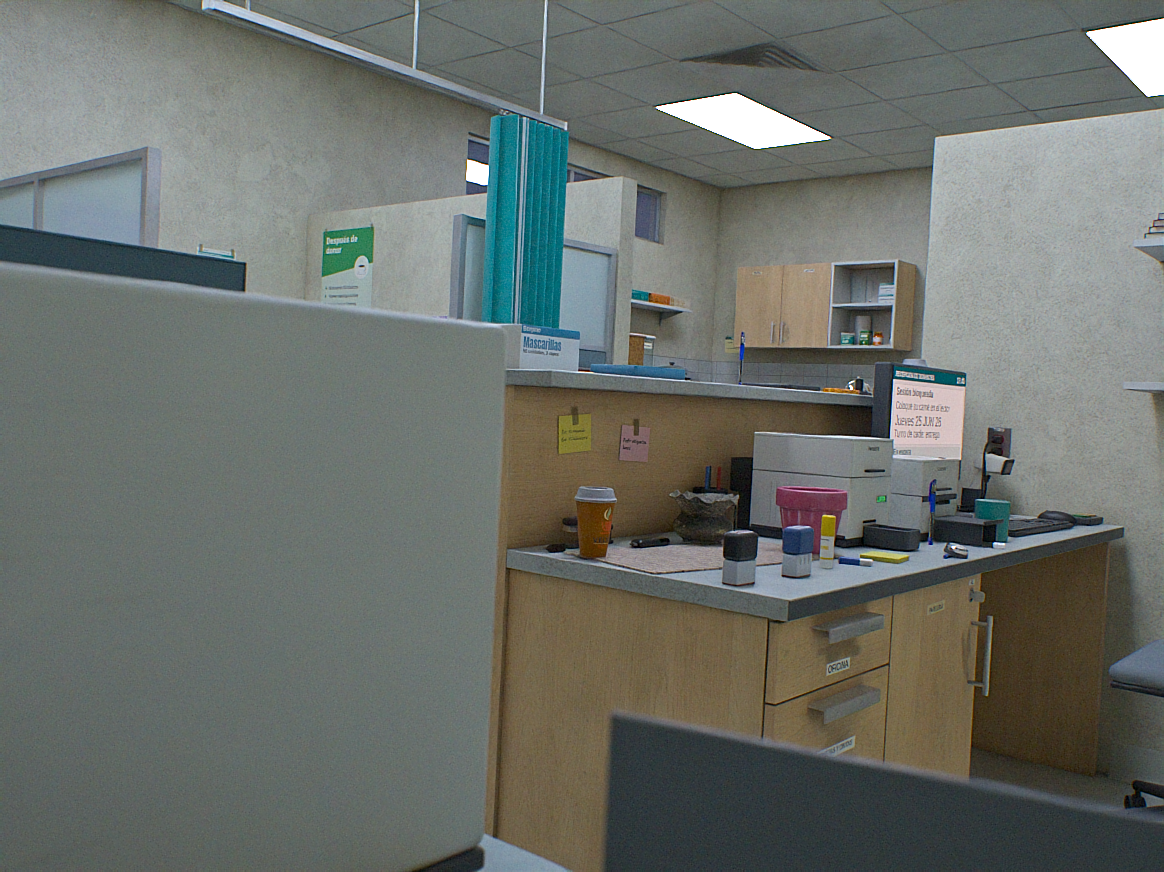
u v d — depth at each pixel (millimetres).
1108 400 3180
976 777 3087
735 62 5597
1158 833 210
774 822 245
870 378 7917
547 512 2102
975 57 5313
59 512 344
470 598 487
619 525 2281
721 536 2183
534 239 3751
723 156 7660
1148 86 5602
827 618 1778
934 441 3065
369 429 438
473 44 5493
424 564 465
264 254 5573
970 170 3451
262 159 5532
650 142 7361
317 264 5701
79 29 4793
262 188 5541
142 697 370
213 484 385
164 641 375
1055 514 3063
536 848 1977
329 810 434
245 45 5420
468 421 480
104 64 4886
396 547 452
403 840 465
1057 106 6069
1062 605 3198
